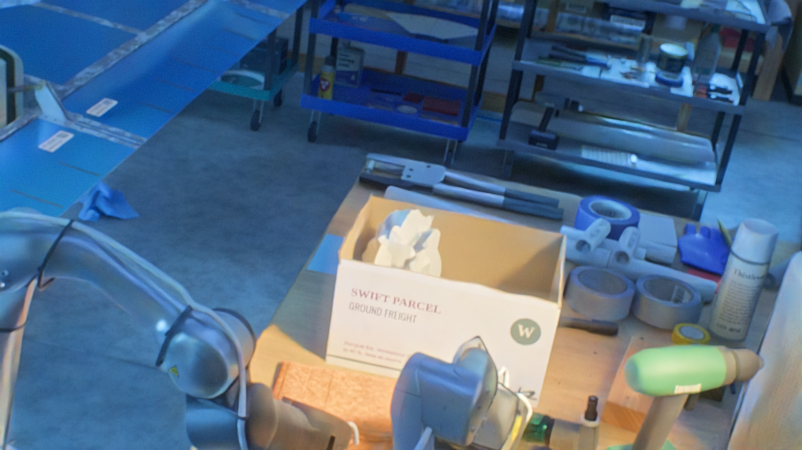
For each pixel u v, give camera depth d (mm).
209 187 4203
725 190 4900
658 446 1429
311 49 4513
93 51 2179
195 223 3935
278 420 1127
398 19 4615
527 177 4716
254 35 2474
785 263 2110
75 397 2976
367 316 1610
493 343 1595
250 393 1077
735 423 1622
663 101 5861
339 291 1600
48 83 1881
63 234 1058
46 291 3412
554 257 1784
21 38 2157
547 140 4539
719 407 1701
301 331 1723
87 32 2258
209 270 3662
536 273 1802
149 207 3992
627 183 4812
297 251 3860
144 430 2896
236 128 4737
